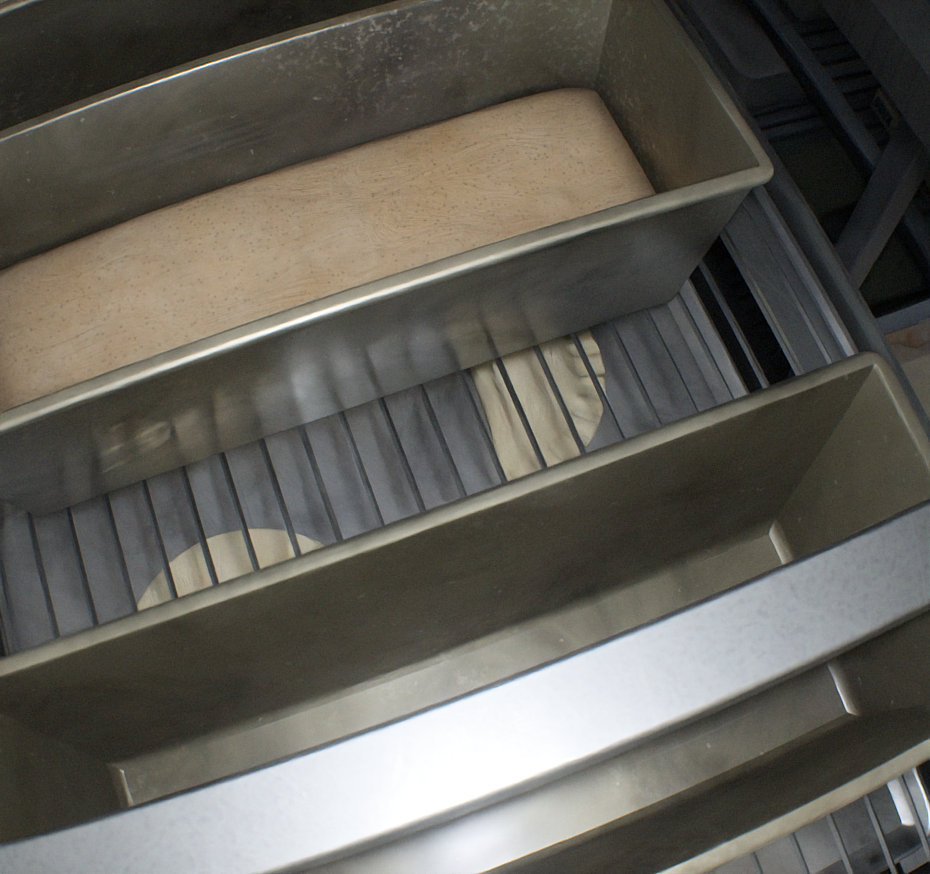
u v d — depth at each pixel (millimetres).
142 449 358
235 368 324
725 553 376
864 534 251
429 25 362
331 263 372
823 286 432
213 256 371
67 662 268
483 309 354
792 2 1527
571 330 407
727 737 351
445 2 355
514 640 365
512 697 237
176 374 311
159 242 374
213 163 381
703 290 559
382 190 384
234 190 382
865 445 313
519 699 236
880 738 289
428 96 391
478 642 363
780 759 342
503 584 331
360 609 307
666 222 338
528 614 364
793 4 1527
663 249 360
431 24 362
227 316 364
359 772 230
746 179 323
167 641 279
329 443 531
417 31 362
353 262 371
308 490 522
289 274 371
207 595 272
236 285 367
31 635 491
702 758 348
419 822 226
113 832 224
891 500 306
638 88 383
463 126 394
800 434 320
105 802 328
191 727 342
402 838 339
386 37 360
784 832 248
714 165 351
